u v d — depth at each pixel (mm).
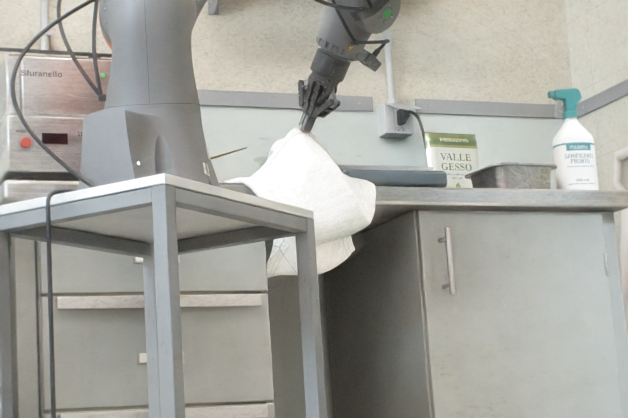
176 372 2093
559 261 3079
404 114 3562
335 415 3387
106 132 2331
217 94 3487
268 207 2395
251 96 3519
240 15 3560
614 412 3051
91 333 2675
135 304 2691
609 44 3712
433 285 2957
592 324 3076
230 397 2748
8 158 2677
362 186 2908
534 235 3070
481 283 2998
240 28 3553
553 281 3063
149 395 2625
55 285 2669
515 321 3009
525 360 2999
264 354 2791
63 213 2240
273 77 3558
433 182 3142
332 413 3430
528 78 3832
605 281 3111
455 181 3332
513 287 3024
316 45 3620
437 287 2959
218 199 2266
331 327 3417
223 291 2791
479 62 3786
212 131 3469
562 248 3088
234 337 2776
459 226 3008
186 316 2749
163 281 2119
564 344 3041
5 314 2290
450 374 2928
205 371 2741
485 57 3797
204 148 2419
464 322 2965
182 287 2759
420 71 3715
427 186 3141
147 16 2376
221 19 3539
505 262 3030
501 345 2985
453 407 2915
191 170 2356
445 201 2980
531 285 3041
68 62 2757
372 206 2882
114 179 2309
